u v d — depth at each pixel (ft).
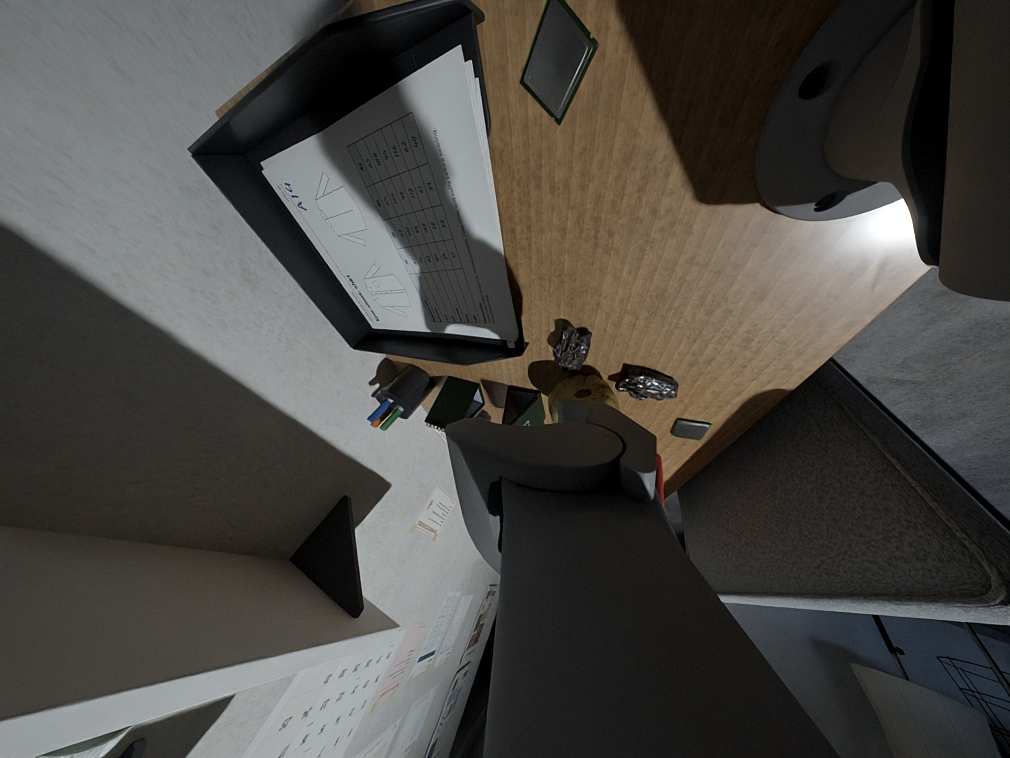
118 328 0.685
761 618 5.740
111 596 0.556
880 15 0.268
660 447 1.183
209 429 0.904
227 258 0.864
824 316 0.549
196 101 0.728
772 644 5.403
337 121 0.578
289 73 0.438
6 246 0.529
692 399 0.888
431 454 2.329
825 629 5.433
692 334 0.709
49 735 0.345
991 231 0.201
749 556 0.965
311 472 1.300
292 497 1.230
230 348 0.919
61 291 0.598
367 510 1.714
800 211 0.423
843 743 4.344
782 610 5.779
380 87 0.507
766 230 0.484
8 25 0.485
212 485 0.939
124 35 0.602
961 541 0.456
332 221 0.825
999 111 0.166
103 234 0.635
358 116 0.553
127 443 0.736
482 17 0.411
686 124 0.423
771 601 0.869
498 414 1.591
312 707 1.547
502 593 0.198
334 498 1.456
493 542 0.358
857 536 0.609
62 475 0.643
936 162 0.256
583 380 0.944
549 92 0.450
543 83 0.444
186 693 0.485
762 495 0.938
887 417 0.641
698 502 1.438
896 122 0.236
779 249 0.497
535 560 0.186
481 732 7.696
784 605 0.833
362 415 1.540
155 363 0.759
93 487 0.692
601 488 0.250
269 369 1.047
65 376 0.624
